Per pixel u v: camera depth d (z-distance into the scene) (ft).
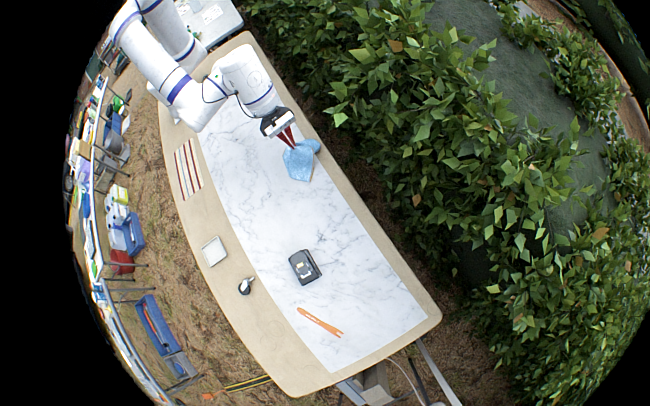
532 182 1.092
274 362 2.319
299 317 2.499
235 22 3.722
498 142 1.432
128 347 1.814
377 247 2.724
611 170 1.558
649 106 4.327
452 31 1.268
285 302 2.539
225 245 2.681
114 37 0.704
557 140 1.454
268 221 2.772
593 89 1.402
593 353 0.823
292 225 2.767
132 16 0.767
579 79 1.524
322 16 1.871
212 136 3.044
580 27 7.900
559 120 1.653
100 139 5.812
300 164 2.803
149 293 4.473
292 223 2.773
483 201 2.037
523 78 1.744
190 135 3.055
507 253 1.700
